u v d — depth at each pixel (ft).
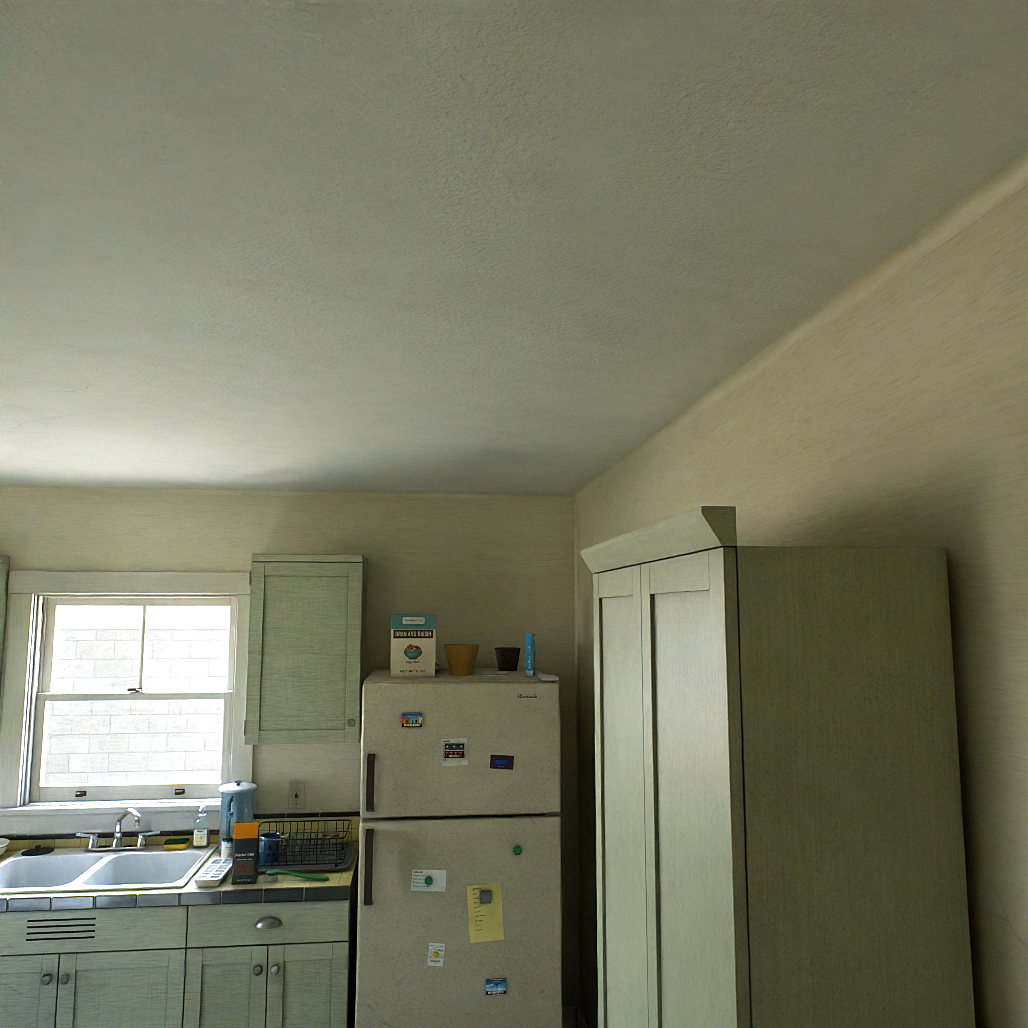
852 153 3.350
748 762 3.597
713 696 3.796
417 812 9.936
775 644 3.673
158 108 3.055
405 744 10.014
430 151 3.339
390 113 3.084
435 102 3.017
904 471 4.267
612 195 3.691
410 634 10.918
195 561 12.561
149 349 5.882
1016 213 3.485
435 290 4.790
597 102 3.016
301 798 12.311
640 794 5.013
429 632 10.960
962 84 2.910
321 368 6.339
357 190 3.650
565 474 11.265
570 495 13.272
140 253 4.298
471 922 9.856
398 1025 9.632
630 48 2.726
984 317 3.675
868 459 4.613
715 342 5.712
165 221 3.944
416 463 10.436
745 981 3.492
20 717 11.970
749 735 3.611
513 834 10.030
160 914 10.026
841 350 4.928
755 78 2.878
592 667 11.877
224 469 10.900
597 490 11.708
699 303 4.987
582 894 12.361
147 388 6.918
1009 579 3.496
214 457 10.044
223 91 2.954
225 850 11.165
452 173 3.507
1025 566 3.404
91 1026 9.823
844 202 3.752
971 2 2.518
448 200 3.738
